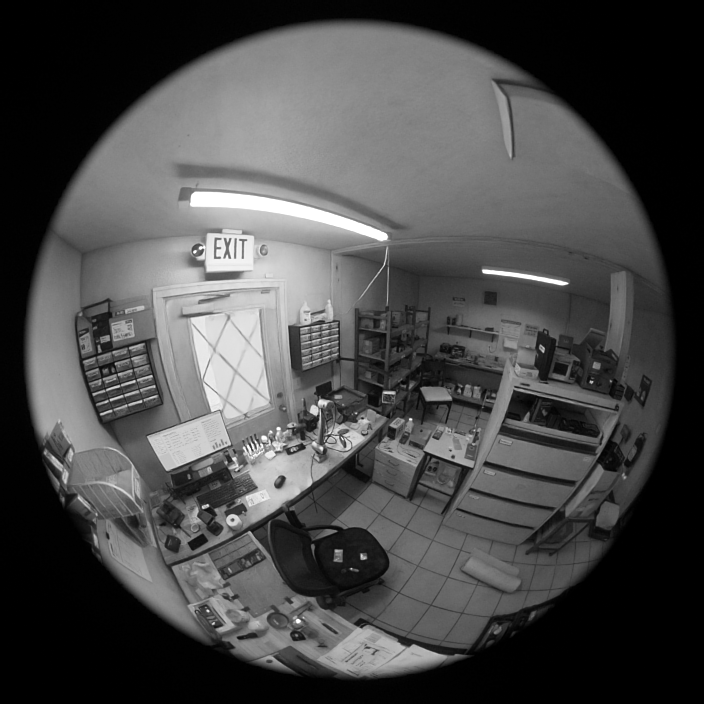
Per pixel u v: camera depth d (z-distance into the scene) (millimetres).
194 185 398
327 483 1878
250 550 574
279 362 1699
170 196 387
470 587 526
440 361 3428
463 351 3316
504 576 433
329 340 1905
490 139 215
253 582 391
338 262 1973
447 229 1027
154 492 638
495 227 797
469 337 3472
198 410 1147
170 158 203
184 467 784
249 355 1453
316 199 743
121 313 544
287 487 1045
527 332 2673
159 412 875
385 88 144
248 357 1448
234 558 494
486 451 968
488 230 872
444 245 1297
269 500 924
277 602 314
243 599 272
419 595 603
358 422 1792
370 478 1953
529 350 840
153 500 577
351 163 468
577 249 542
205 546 487
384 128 287
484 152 278
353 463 1976
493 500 932
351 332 2397
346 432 1634
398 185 600
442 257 1890
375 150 391
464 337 3550
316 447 1293
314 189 646
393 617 435
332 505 1595
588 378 531
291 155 398
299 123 259
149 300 739
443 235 1160
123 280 573
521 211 518
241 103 137
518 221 621
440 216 849
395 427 1798
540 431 745
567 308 2013
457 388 3667
